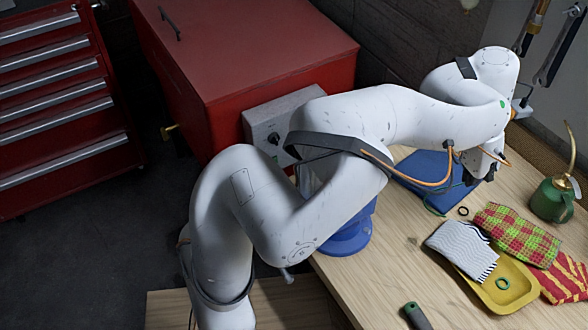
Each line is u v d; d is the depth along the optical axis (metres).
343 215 0.535
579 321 0.864
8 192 1.878
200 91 1.279
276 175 0.567
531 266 0.920
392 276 0.930
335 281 0.924
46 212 2.149
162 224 2.102
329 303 1.619
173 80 1.519
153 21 1.512
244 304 0.770
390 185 1.080
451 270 0.937
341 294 0.906
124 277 1.930
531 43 0.976
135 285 1.907
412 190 1.065
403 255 0.960
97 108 1.797
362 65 1.638
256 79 1.311
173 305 1.085
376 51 1.529
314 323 1.055
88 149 1.926
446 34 1.216
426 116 0.609
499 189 1.070
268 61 1.364
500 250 0.941
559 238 0.983
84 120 1.841
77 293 1.884
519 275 0.910
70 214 2.141
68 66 1.650
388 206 1.041
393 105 0.592
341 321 1.577
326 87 1.460
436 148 0.642
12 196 1.901
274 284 1.119
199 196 0.585
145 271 1.948
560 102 0.972
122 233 2.072
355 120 0.548
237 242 0.610
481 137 0.650
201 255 0.603
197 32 1.467
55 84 1.676
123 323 1.802
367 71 1.625
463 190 1.063
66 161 1.886
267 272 1.942
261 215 0.534
